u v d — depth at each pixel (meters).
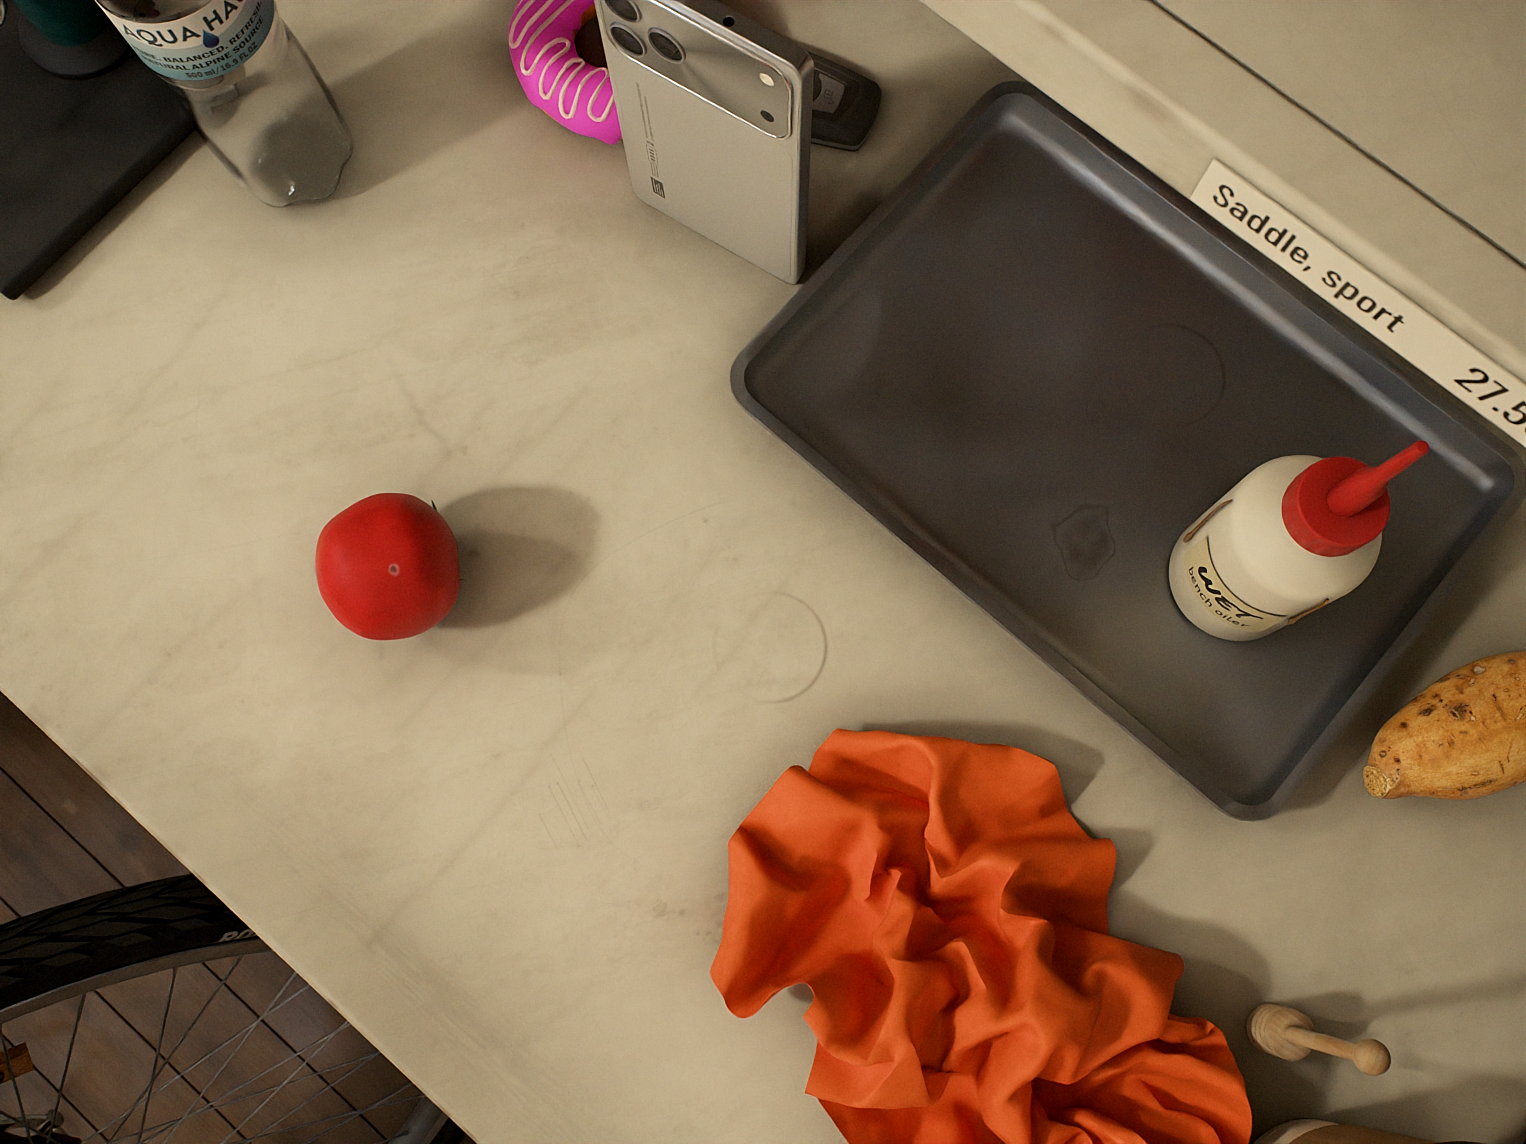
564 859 0.589
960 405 0.633
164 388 0.637
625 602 0.615
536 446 0.632
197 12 0.517
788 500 0.626
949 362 0.638
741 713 0.604
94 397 0.636
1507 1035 0.575
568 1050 0.572
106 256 0.652
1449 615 0.615
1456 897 0.587
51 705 0.604
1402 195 0.253
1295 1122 0.558
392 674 0.607
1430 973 0.580
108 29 0.651
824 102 0.659
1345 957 0.581
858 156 0.666
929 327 0.642
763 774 0.598
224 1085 1.338
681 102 0.547
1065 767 0.599
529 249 0.654
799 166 0.540
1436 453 0.628
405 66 0.676
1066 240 0.652
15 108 0.652
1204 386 0.635
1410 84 0.259
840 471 0.607
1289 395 0.635
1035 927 0.547
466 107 0.671
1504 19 0.262
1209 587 0.564
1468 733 0.557
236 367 0.640
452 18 0.682
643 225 0.657
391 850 0.590
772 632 0.612
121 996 1.357
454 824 0.593
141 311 0.646
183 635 0.611
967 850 0.579
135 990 1.358
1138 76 0.259
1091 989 0.528
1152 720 0.600
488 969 0.579
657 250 0.654
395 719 0.603
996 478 0.625
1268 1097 0.569
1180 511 0.622
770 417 0.612
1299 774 0.577
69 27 0.637
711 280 0.651
